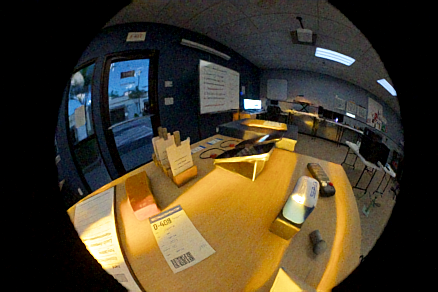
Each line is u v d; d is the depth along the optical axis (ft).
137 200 0.434
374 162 1.811
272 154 1.174
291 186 0.696
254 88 13.206
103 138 2.451
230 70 6.217
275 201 0.591
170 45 3.628
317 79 9.264
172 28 3.004
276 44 5.676
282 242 0.338
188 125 6.620
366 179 3.192
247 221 0.480
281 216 0.354
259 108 13.179
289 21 2.392
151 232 0.345
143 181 0.591
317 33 2.274
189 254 0.291
